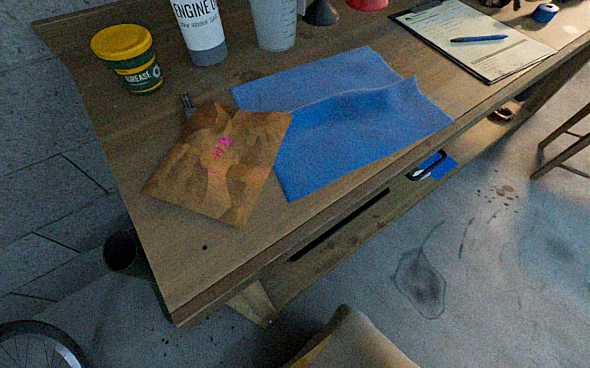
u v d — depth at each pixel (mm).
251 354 1035
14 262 875
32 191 749
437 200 1406
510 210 1375
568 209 1381
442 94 546
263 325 941
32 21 526
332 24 692
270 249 370
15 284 939
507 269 1215
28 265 914
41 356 1038
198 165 421
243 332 1075
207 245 372
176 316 324
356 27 685
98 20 555
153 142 474
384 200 1179
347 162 450
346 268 1214
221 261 360
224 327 1085
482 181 1471
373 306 1128
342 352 729
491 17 704
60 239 916
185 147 447
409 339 1064
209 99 527
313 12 682
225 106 519
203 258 362
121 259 954
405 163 451
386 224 1118
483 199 1410
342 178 434
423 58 613
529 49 622
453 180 1474
